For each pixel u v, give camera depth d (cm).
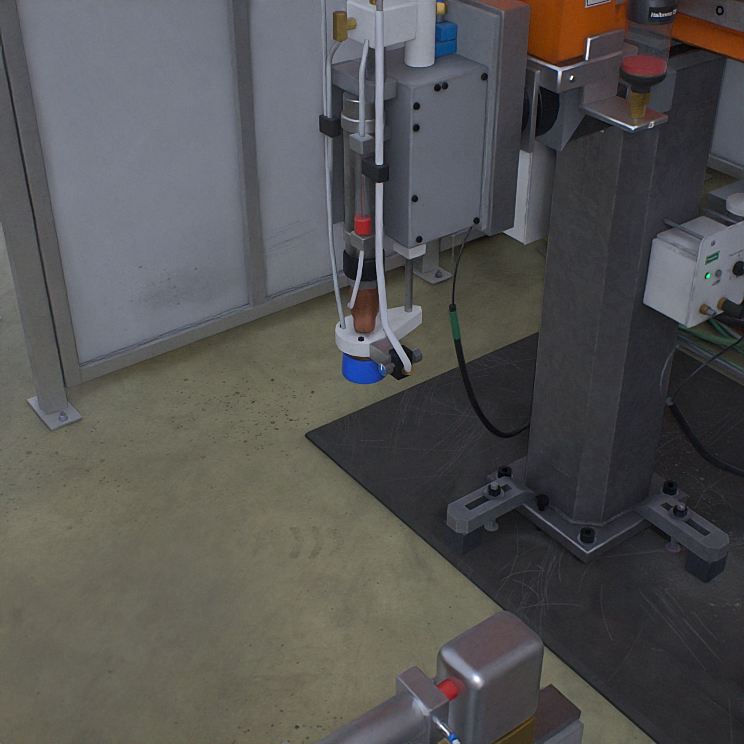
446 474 252.1
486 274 331.3
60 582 227.4
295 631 216.4
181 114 259.6
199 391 282.4
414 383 285.1
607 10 128.9
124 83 247.6
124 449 263.1
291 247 297.4
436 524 238.5
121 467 257.6
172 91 255.5
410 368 132.9
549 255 208.2
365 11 115.6
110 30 240.1
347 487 251.6
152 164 261.0
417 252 136.0
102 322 272.4
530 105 131.9
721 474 251.9
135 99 250.9
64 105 241.5
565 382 216.9
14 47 227.6
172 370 290.2
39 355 263.8
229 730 197.4
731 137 369.6
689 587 223.0
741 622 215.4
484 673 98.5
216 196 275.8
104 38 240.1
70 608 221.5
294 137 281.8
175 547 235.7
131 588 225.9
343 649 212.6
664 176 188.9
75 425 270.8
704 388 279.5
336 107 127.0
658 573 226.3
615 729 197.4
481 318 310.9
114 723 198.7
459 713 101.3
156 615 219.9
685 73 179.8
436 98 121.4
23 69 230.7
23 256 249.8
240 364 292.4
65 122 243.4
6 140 235.4
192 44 253.2
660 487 239.6
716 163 375.8
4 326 308.0
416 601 222.8
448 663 100.2
